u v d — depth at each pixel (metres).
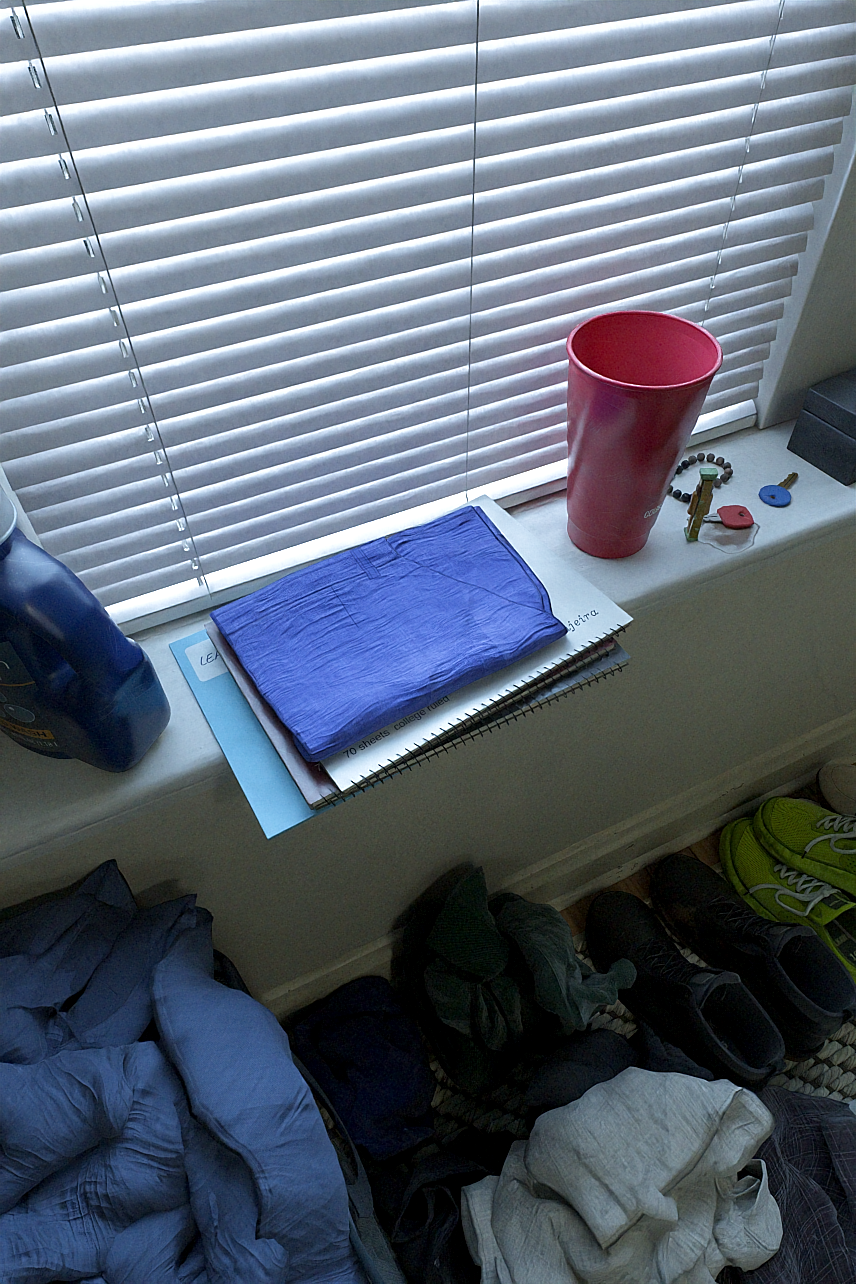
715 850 1.277
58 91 0.400
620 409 0.575
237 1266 0.479
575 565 0.698
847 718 1.290
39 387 0.493
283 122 0.458
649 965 1.075
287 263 0.509
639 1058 0.916
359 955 1.057
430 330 0.592
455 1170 0.872
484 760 0.861
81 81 0.402
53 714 0.514
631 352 0.648
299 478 0.627
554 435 0.719
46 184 0.425
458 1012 0.943
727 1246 0.806
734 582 0.836
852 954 1.122
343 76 0.454
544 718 0.856
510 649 0.577
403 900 1.021
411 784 0.826
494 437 0.688
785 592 0.904
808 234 0.696
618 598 0.673
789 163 0.632
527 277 0.598
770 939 1.022
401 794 0.831
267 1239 0.487
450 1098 1.052
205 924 0.671
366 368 0.592
